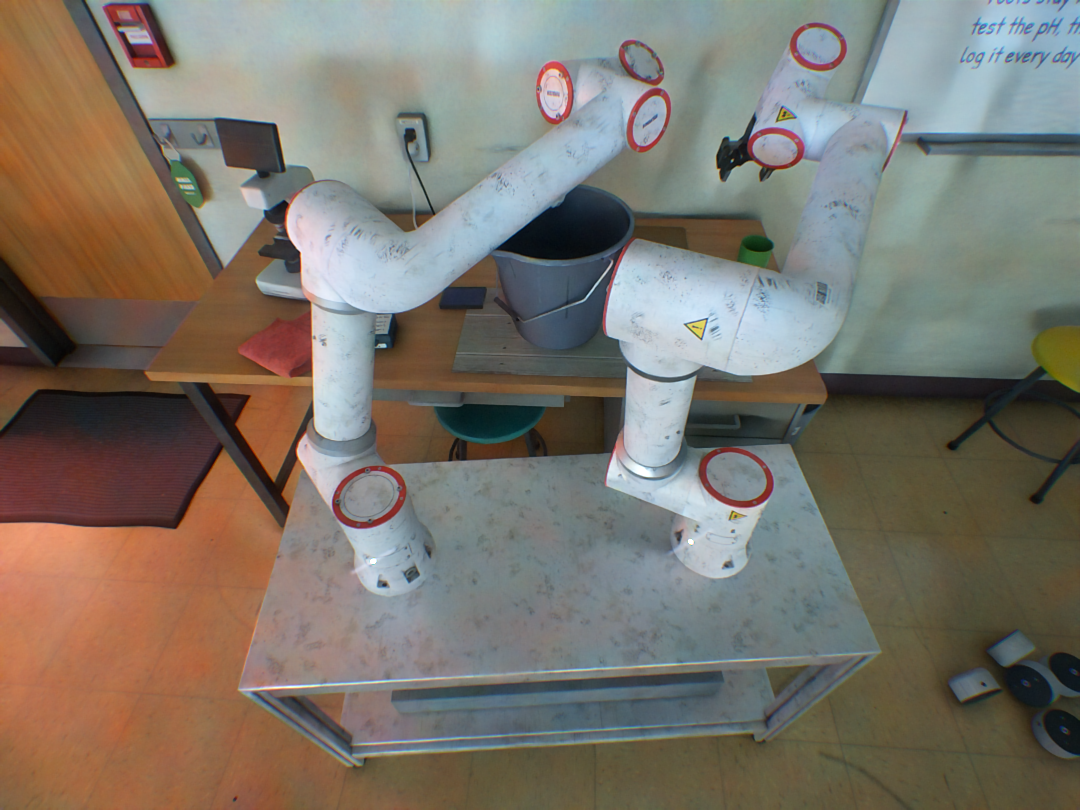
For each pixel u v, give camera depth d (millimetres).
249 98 1530
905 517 1822
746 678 1368
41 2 1495
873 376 2121
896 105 1419
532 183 692
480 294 1401
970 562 1713
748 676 1371
